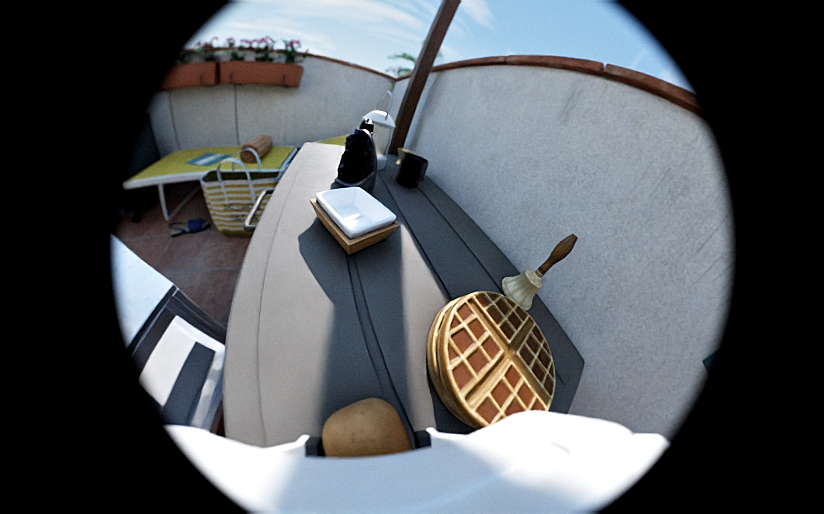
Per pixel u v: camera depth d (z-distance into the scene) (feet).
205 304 1.159
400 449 0.199
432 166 2.313
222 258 1.675
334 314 0.509
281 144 3.231
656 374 0.339
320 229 0.765
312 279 0.564
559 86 0.759
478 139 1.563
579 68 0.558
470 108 1.576
